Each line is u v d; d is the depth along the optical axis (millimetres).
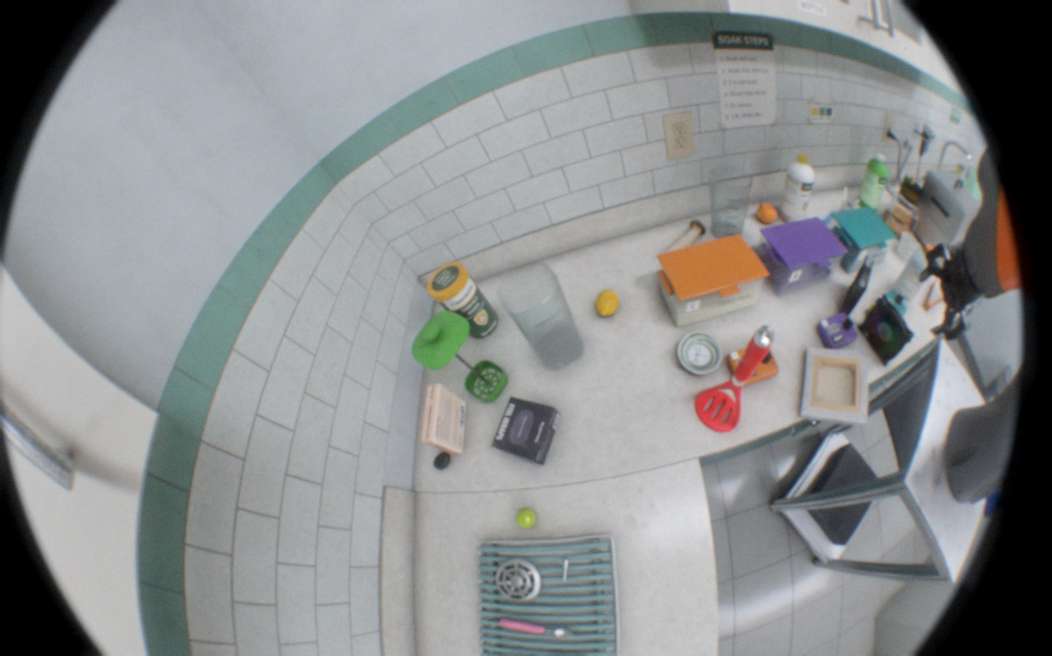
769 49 268
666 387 526
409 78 437
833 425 728
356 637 306
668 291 531
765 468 917
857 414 255
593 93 475
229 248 336
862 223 335
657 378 544
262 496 299
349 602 343
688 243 643
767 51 275
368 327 647
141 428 56
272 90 369
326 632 265
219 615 132
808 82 286
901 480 156
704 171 599
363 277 665
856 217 350
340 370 537
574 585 393
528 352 707
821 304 424
